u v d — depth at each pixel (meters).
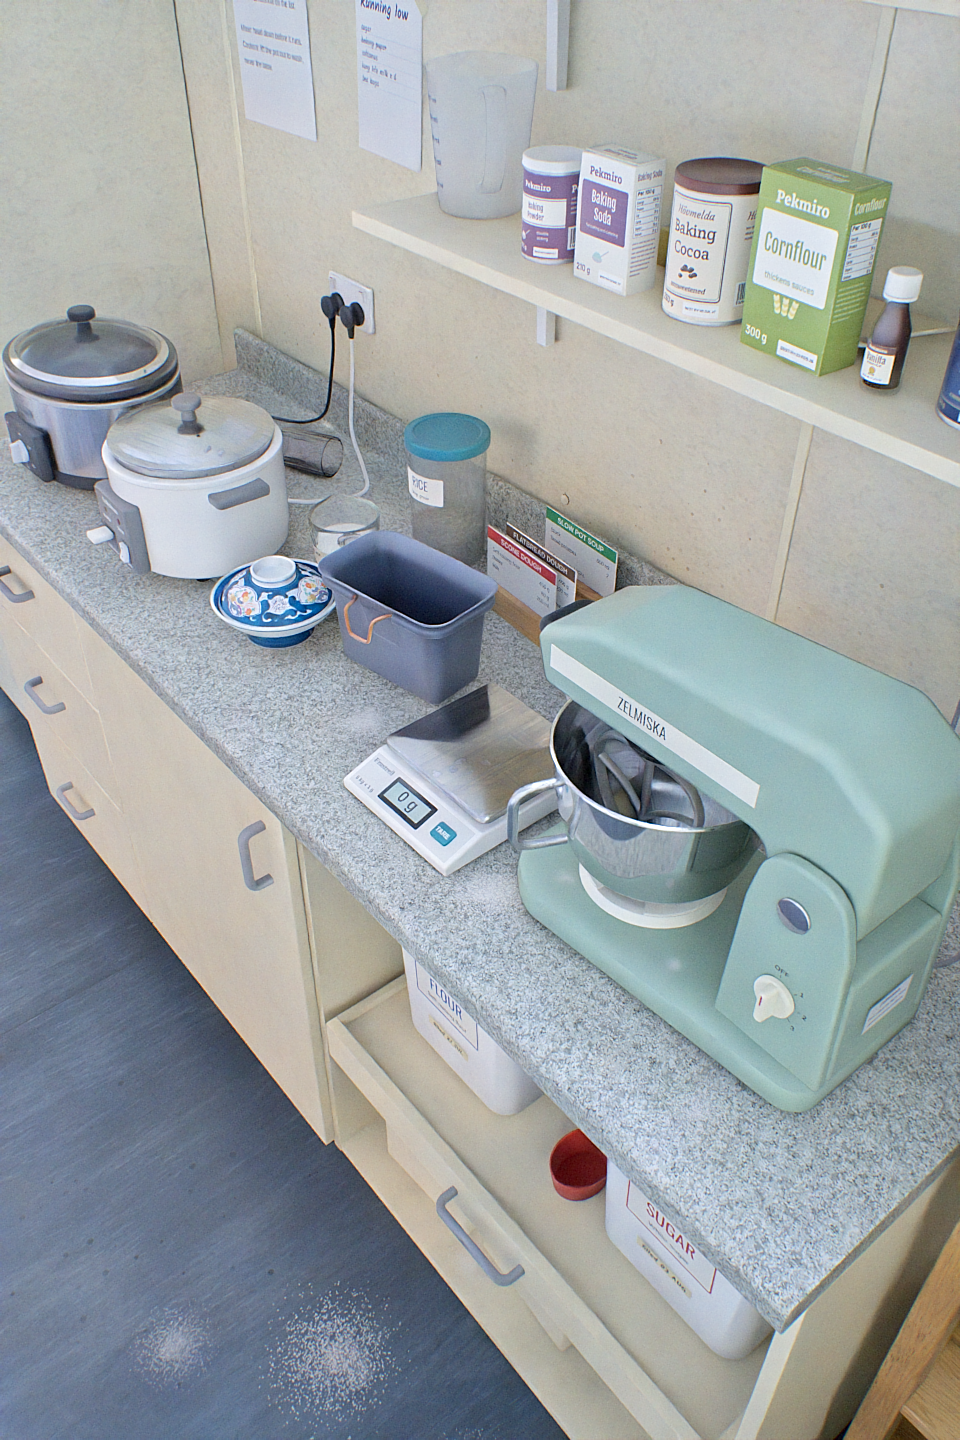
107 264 2.095
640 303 1.145
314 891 1.492
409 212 1.367
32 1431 1.647
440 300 1.714
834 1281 0.953
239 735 1.416
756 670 0.936
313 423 2.069
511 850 1.270
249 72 1.859
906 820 0.846
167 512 1.571
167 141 2.055
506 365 1.656
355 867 1.250
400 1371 1.709
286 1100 2.051
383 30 1.572
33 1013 2.190
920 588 1.261
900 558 1.266
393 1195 1.792
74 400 1.753
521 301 1.577
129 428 1.610
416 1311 1.775
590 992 1.125
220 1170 1.950
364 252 1.815
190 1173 1.946
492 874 1.243
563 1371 1.599
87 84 1.927
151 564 1.641
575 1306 1.336
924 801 0.857
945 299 1.108
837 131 1.125
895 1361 1.169
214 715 1.445
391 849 1.271
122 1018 2.182
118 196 2.048
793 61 1.132
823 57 1.106
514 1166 1.483
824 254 0.959
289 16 1.720
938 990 1.128
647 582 1.568
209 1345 1.737
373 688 1.488
